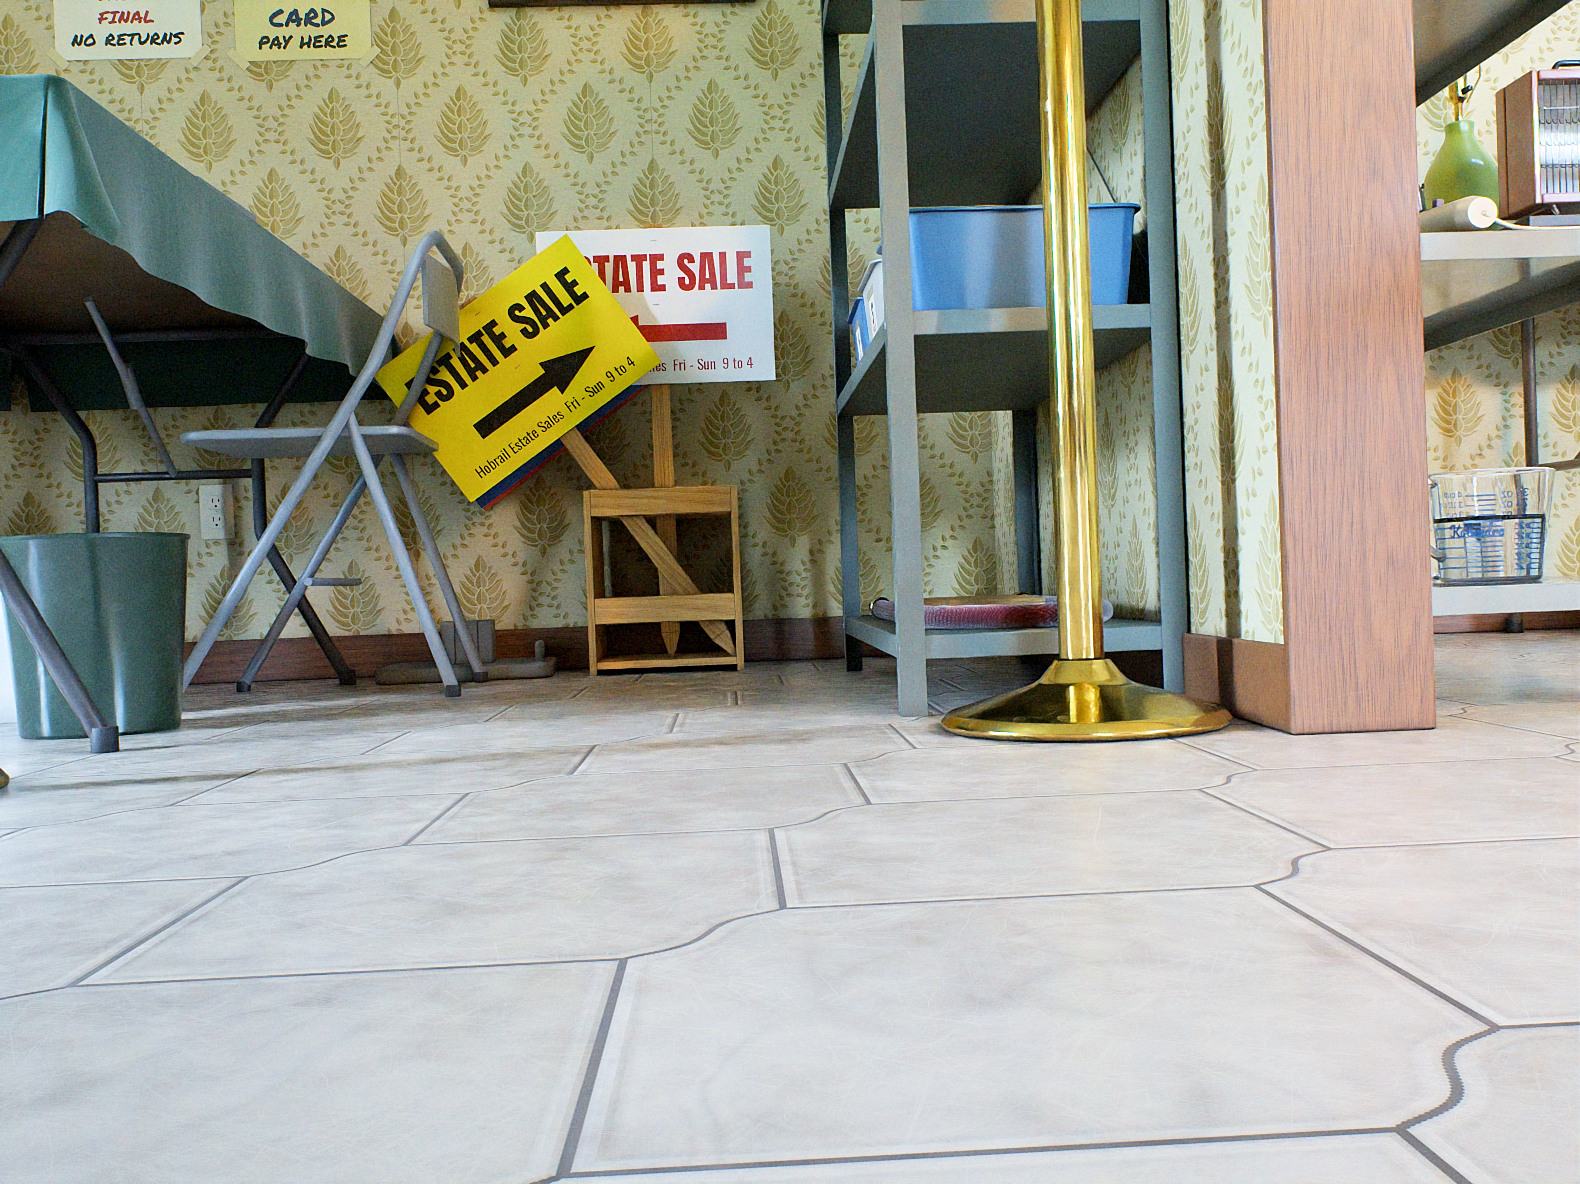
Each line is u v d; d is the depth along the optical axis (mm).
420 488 3119
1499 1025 554
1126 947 688
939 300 1874
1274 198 1472
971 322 1822
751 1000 625
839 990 635
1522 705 1682
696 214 3138
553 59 3122
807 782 1278
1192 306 1783
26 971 722
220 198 2042
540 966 694
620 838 1033
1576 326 3224
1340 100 1472
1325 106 1472
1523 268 1788
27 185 1542
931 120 2203
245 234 2133
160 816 1223
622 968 685
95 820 1215
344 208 3106
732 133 3140
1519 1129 454
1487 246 1581
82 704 1757
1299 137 1471
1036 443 2711
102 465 3089
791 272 3148
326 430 2420
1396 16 1474
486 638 2932
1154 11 1826
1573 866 825
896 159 1814
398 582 3119
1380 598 1479
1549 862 838
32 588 1938
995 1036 564
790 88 3144
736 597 2880
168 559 2020
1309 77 1471
